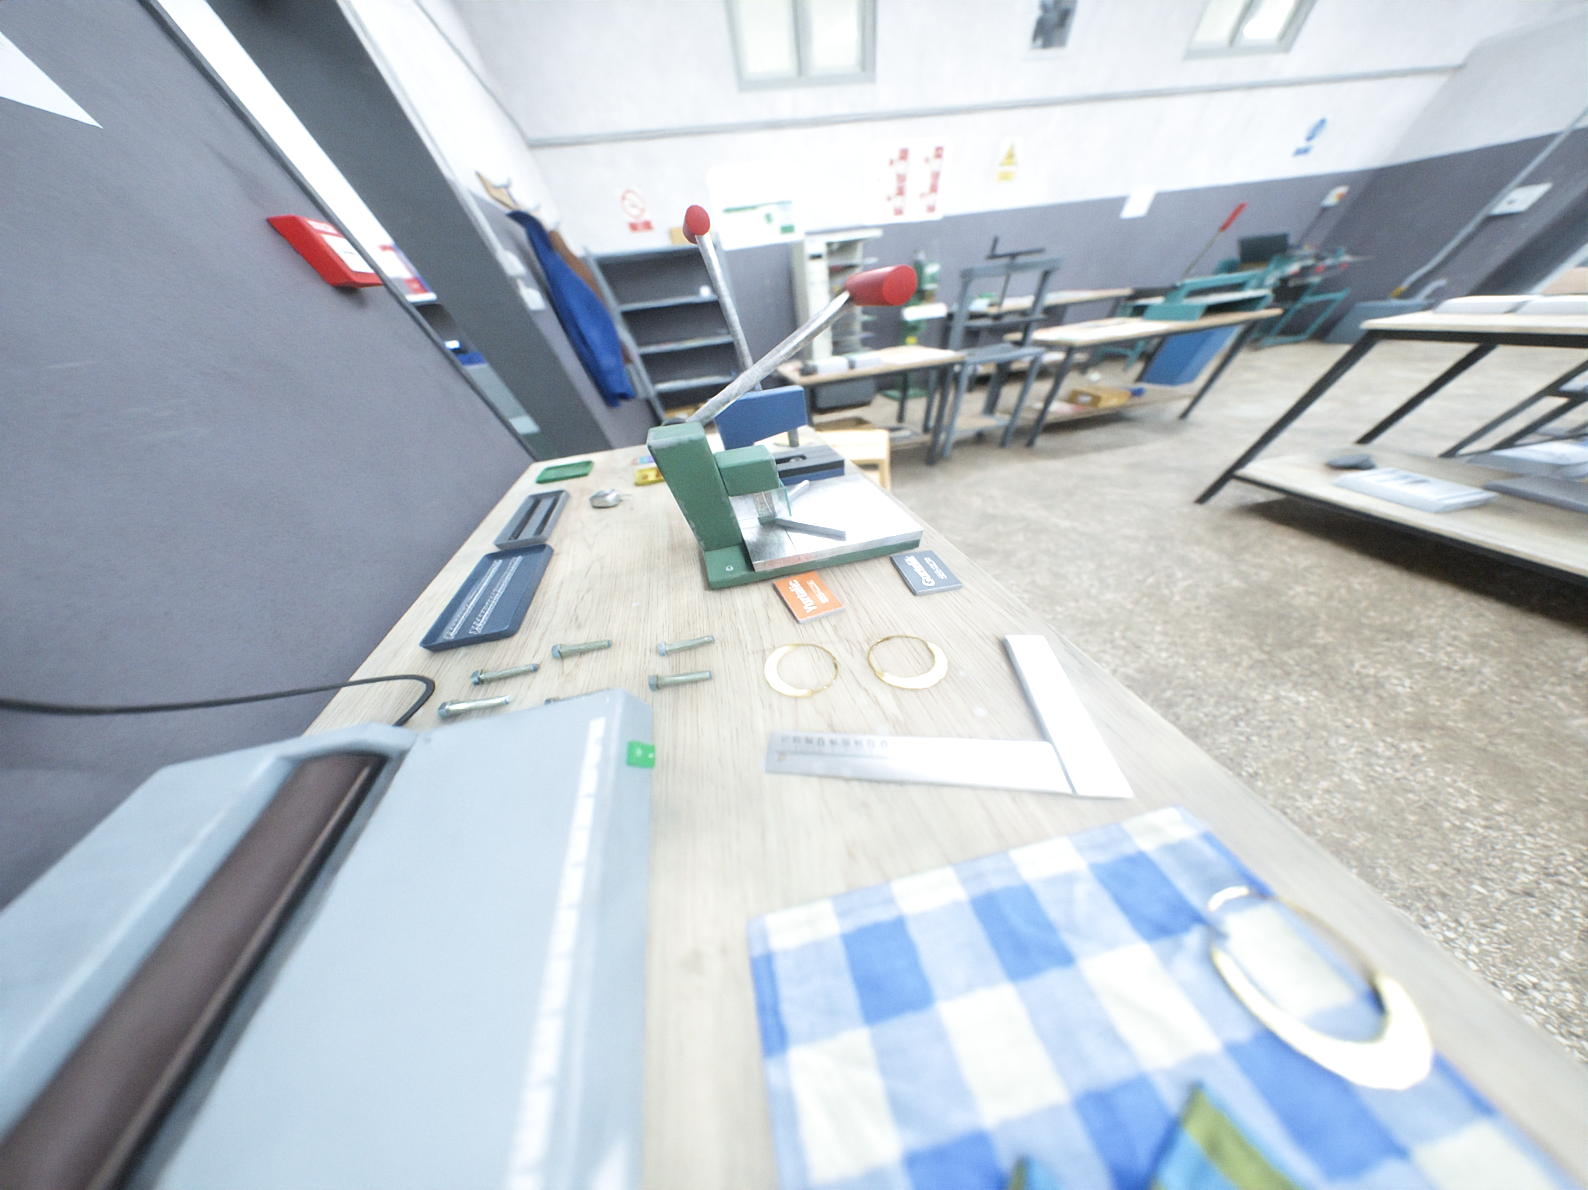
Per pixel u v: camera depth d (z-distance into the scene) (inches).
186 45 19.29
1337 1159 5.56
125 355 13.57
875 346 153.71
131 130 16.10
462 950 6.69
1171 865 8.36
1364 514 53.63
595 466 34.90
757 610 16.64
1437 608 47.96
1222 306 90.11
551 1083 5.42
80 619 10.83
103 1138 5.10
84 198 13.96
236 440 15.86
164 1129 5.76
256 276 19.03
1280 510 68.08
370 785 9.52
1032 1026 6.81
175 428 14.17
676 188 106.46
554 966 6.39
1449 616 46.84
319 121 38.39
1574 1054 22.19
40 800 9.41
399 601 20.34
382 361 25.05
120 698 11.01
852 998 7.29
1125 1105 6.08
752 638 15.31
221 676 13.10
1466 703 38.45
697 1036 7.14
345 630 17.33
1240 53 110.71
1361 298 155.53
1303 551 58.88
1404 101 127.87
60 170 13.61
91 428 12.24
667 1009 7.45
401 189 42.92
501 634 16.48
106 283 13.74
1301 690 41.27
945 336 153.96
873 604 16.19
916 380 169.74
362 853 8.14
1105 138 118.35
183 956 6.32
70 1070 5.34
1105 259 146.77
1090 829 9.09
